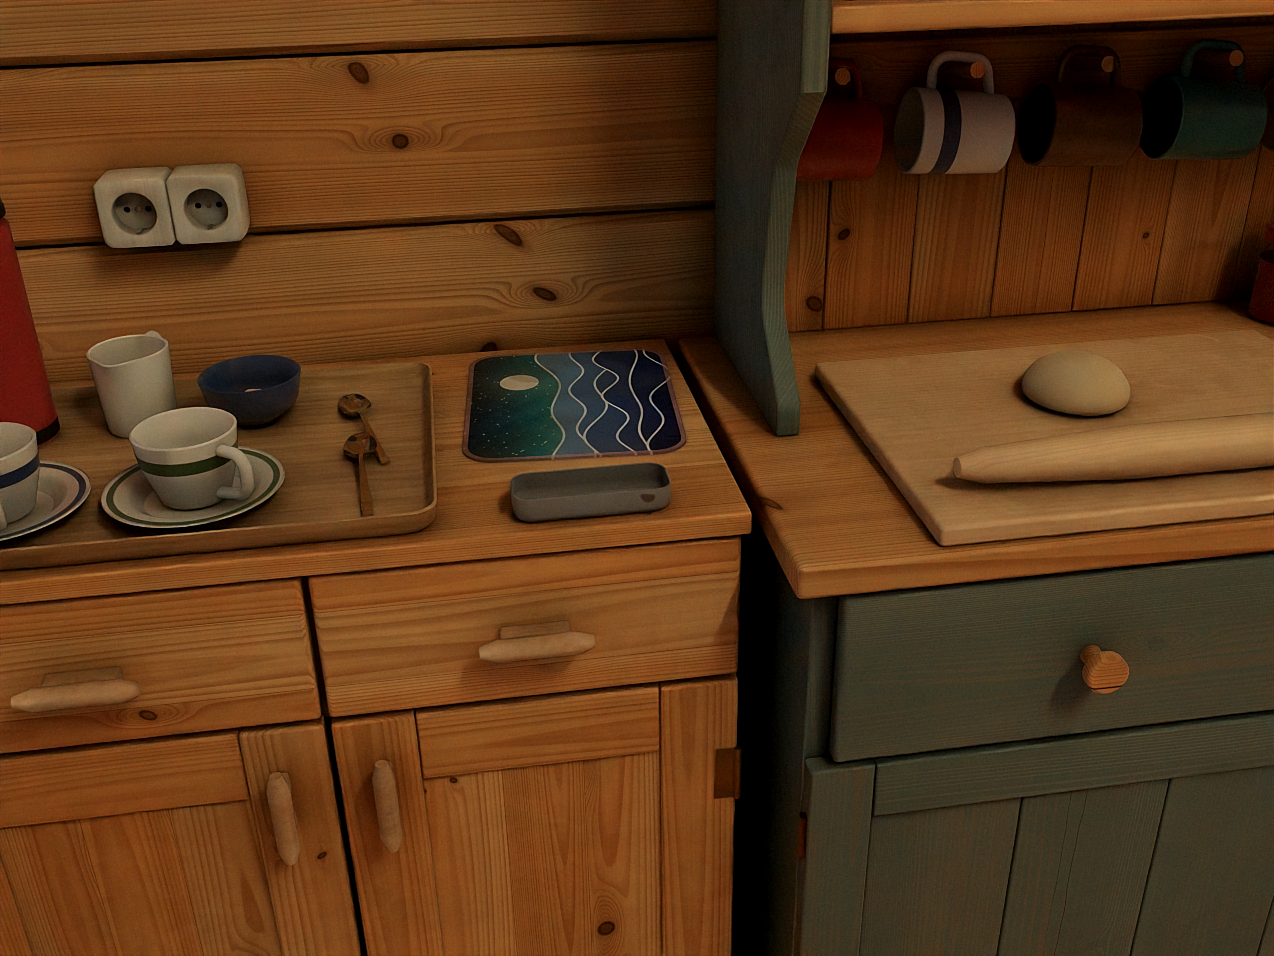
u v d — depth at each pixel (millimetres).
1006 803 1065
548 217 1280
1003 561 938
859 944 1115
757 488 1026
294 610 966
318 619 973
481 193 1246
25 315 1067
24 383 1076
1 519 924
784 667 1064
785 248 1090
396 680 1010
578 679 1037
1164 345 1237
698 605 1023
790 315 1324
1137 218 1337
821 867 1056
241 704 997
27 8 1109
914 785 1031
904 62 1207
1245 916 1181
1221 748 1067
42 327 1237
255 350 1281
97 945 1090
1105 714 1031
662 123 1243
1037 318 1361
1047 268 1347
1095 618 984
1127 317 1359
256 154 1195
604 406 1167
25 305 1067
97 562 936
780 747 1104
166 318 1252
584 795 1100
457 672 1015
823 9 918
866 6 927
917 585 937
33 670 954
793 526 967
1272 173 1339
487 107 1209
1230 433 973
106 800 1018
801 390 1198
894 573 928
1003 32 1225
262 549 949
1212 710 1048
